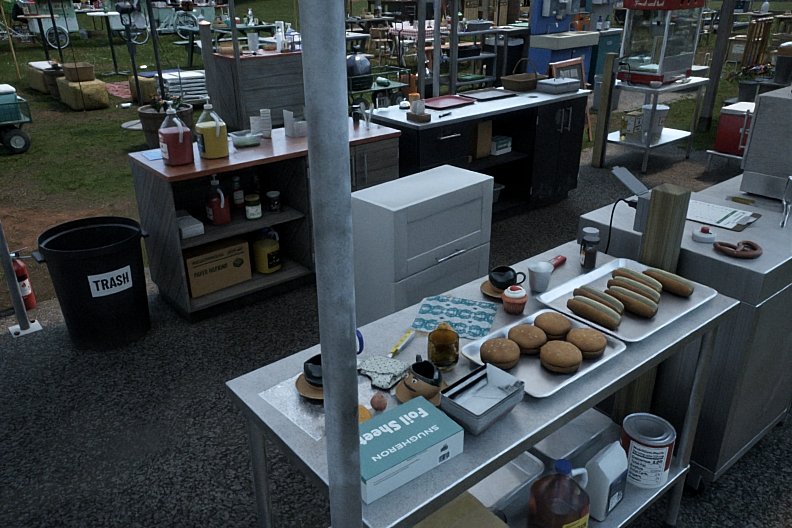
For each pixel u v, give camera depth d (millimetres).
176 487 2489
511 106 4596
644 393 2330
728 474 2533
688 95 9567
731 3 7057
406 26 12502
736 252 2073
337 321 819
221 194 3595
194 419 2858
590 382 1554
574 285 1999
